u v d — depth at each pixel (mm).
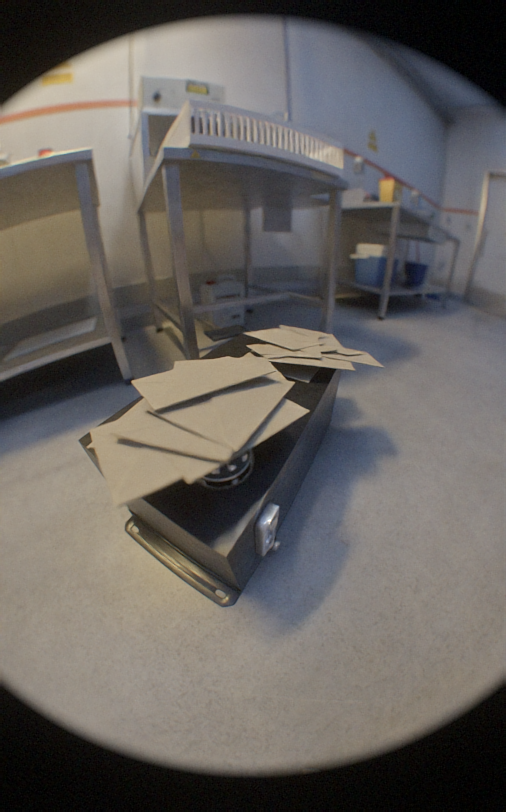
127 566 340
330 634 247
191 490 235
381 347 1129
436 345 1185
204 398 249
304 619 272
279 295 1193
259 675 203
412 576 300
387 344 1166
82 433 641
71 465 533
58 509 419
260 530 225
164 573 337
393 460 532
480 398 728
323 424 507
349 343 1166
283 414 252
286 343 473
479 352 1131
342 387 819
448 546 329
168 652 226
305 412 260
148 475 161
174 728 128
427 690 138
